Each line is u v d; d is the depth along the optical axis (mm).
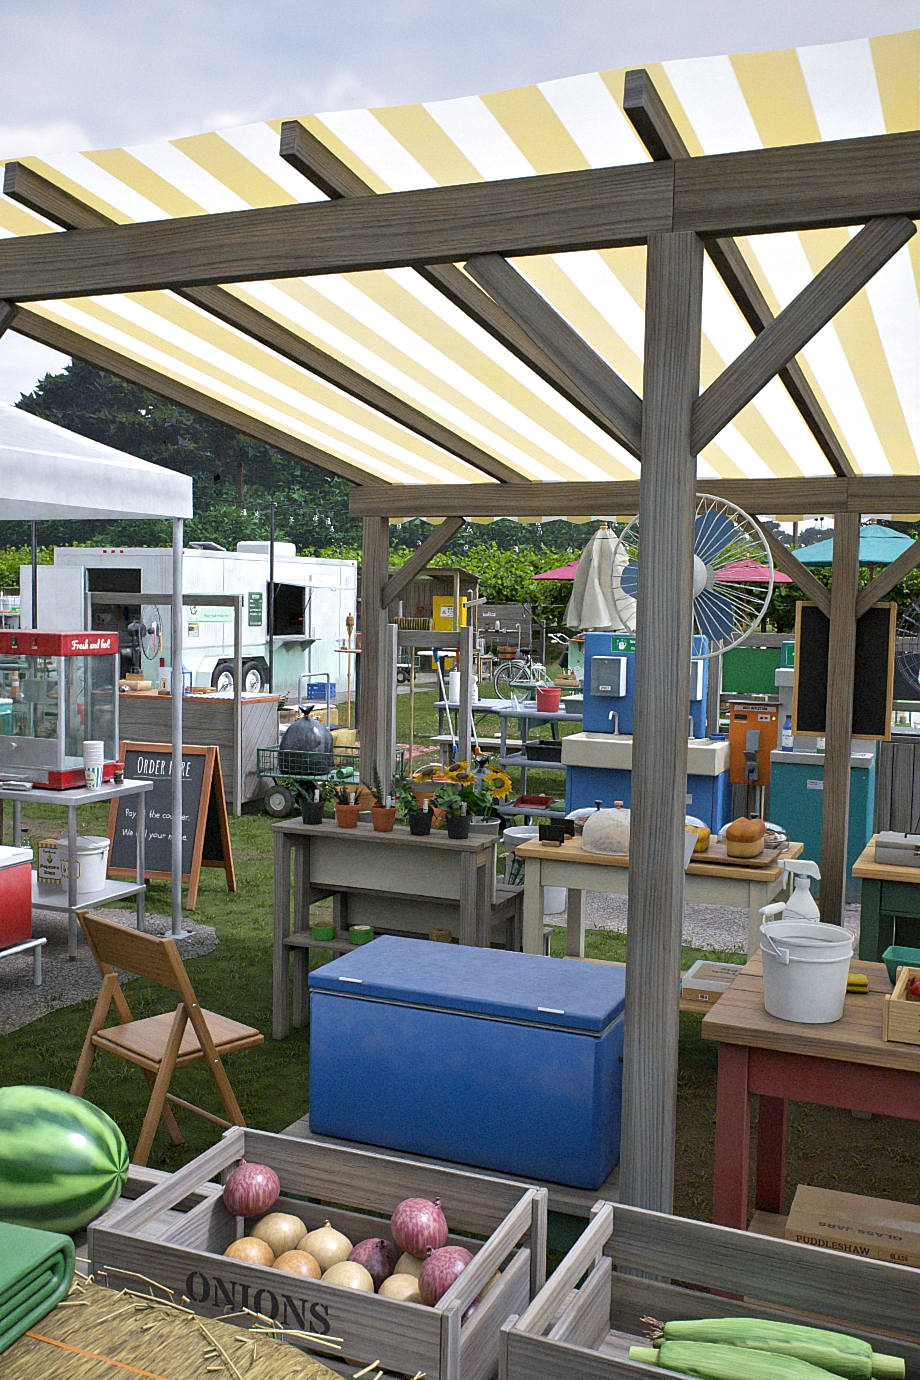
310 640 21473
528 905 4886
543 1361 1301
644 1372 1257
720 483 5201
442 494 5687
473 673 26136
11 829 9349
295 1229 1715
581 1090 2868
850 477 5000
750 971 3002
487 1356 1484
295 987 5184
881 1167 4008
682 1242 1559
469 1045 2971
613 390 2530
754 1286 1526
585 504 5430
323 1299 1398
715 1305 1547
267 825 9708
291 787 4939
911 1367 1456
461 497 5652
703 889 4625
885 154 2296
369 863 5088
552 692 9466
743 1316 1534
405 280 3391
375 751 5878
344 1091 3110
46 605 19198
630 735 8187
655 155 2450
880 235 2318
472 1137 2982
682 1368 1414
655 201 2464
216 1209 1735
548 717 9193
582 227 2524
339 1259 1672
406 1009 3034
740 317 3517
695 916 7147
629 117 2311
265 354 4130
